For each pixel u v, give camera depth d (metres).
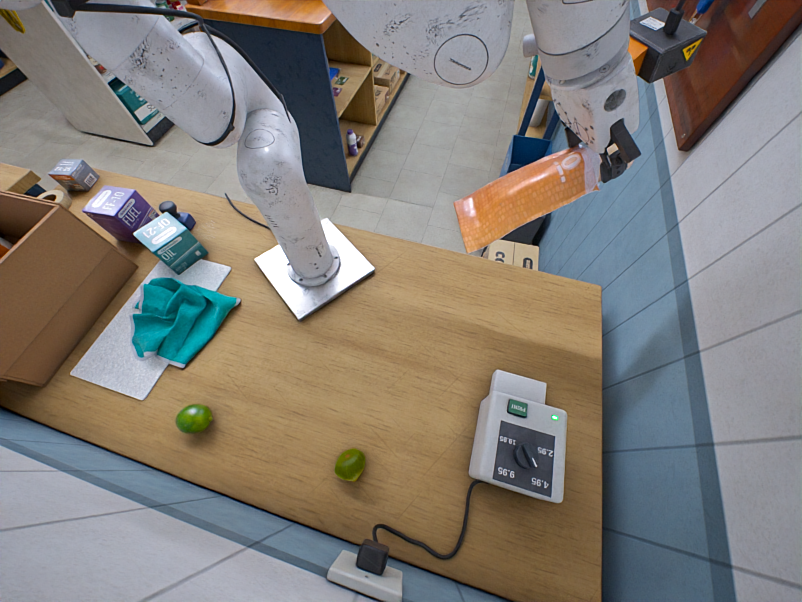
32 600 0.176
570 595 0.461
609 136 0.339
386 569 0.384
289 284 0.698
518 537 0.495
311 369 0.623
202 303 0.664
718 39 0.567
